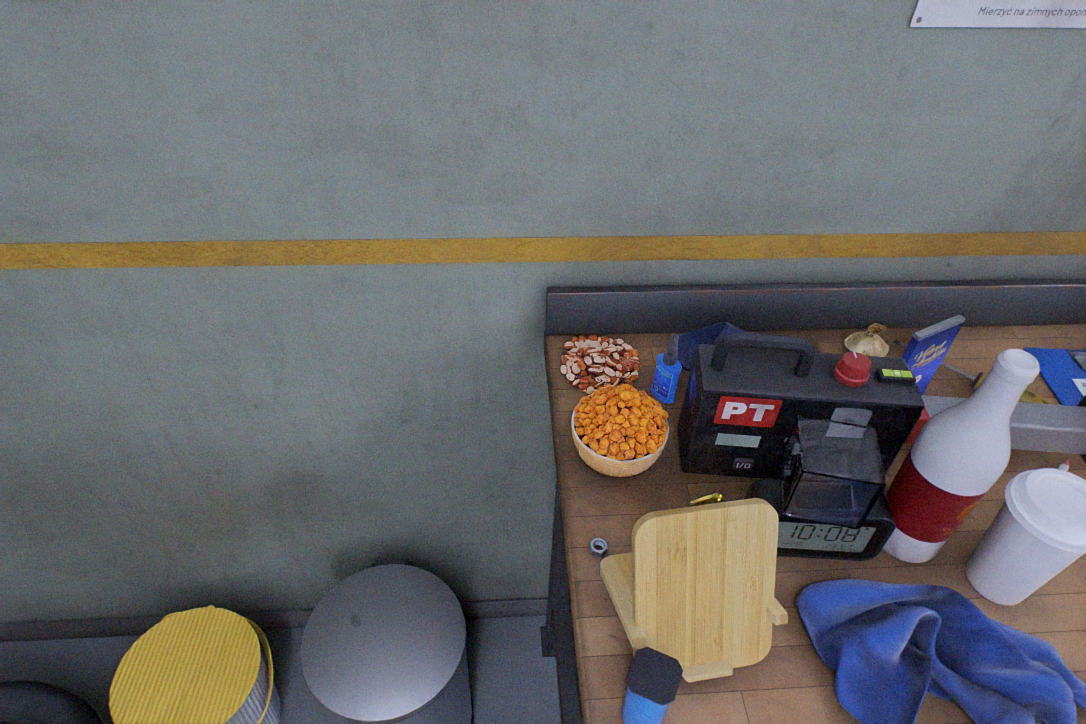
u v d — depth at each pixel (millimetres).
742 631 705
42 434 1183
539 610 1692
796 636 748
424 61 812
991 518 864
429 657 1222
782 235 1009
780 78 853
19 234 927
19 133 837
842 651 706
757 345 787
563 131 881
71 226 924
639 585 668
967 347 1091
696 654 704
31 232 926
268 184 903
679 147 906
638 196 951
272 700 1467
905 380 806
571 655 1441
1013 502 710
